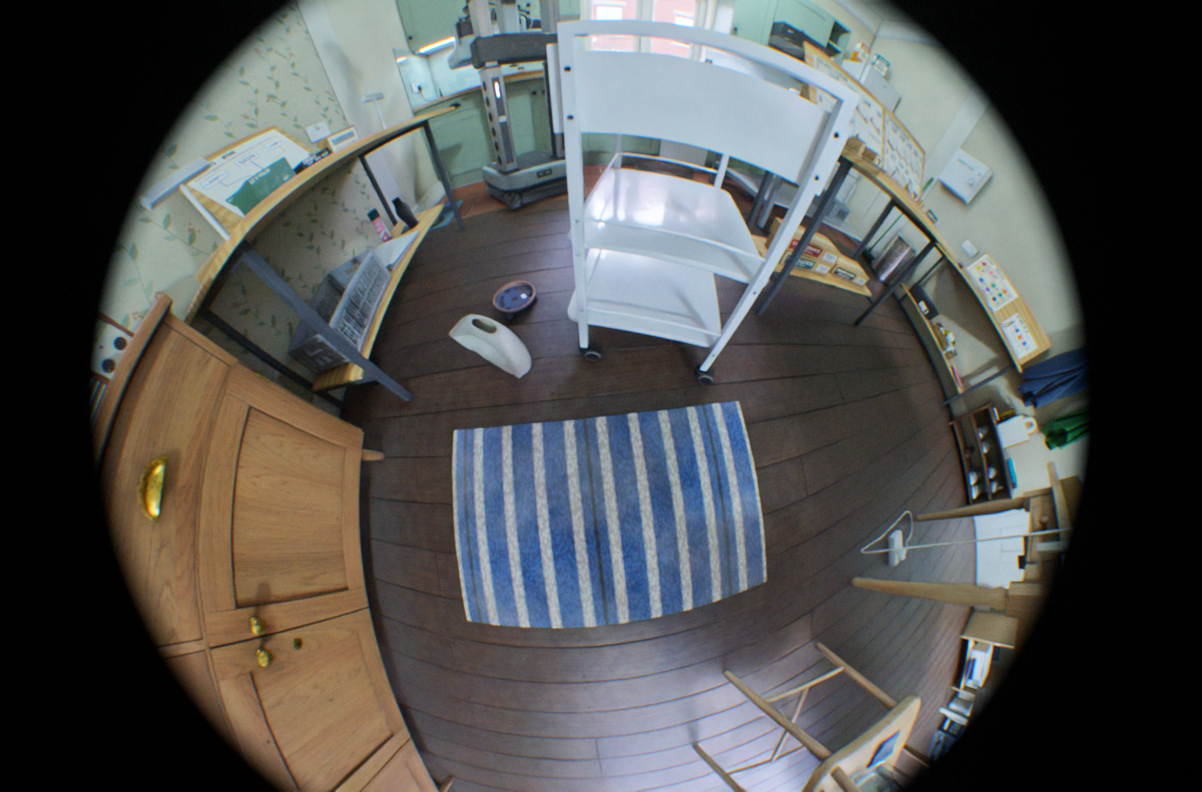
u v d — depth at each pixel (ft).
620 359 2.679
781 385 2.548
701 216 1.670
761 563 1.806
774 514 2.004
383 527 1.967
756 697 0.838
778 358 2.695
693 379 2.584
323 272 1.961
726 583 1.768
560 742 0.986
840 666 0.726
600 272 2.461
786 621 1.485
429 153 3.722
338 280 2.061
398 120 2.139
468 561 1.897
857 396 2.471
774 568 1.776
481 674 1.384
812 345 2.796
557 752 0.898
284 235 1.099
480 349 2.393
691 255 1.421
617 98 0.572
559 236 3.596
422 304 3.133
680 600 1.743
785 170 0.638
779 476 2.151
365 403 2.537
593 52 0.360
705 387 2.547
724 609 1.668
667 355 2.695
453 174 4.600
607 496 2.150
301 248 1.441
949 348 1.905
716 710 1.090
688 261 1.410
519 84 2.610
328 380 1.883
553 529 2.042
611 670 1.467
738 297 3.075
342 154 0.614
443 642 1.509
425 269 3.489
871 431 2.251
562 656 1.543
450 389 2.582
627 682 1.393
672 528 2.020
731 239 1.544
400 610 1.599
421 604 1.670
